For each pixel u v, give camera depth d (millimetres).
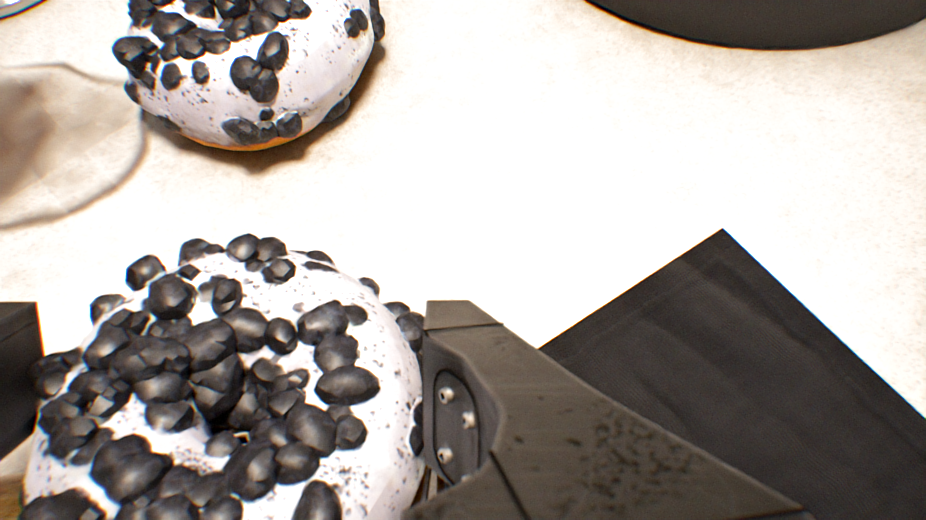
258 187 215
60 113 233
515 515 73
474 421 111
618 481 79
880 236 197
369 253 202
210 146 224
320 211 210
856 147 213
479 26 246
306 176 216
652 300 189
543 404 98
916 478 164
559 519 73
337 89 214
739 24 227
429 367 125
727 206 204
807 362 179
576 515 73
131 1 216
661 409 174
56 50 249
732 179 209
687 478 80
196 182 217
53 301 198
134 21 212
